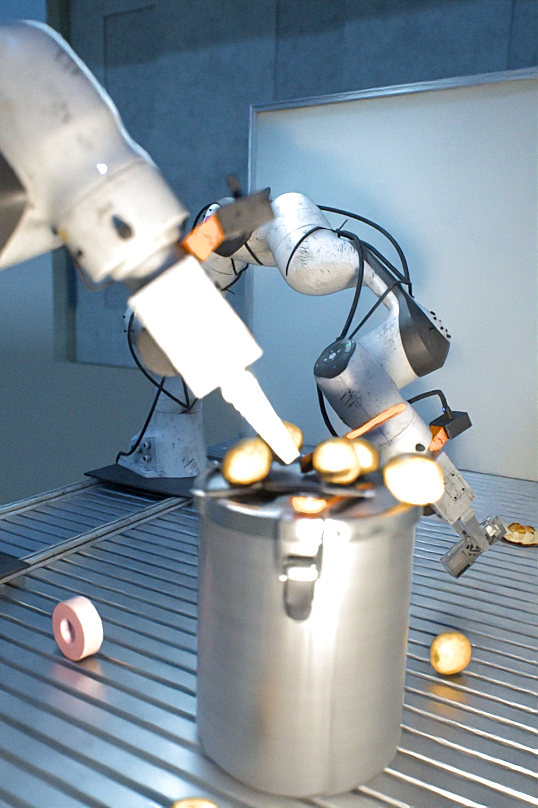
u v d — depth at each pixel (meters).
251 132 1.842
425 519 1.300
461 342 1.639
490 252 1.577
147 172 0.467
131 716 0.679
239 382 0.495
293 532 0.521
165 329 0.478
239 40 9.287
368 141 1.693
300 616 0.528
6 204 0.456
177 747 0.634
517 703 0.718
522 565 1.099
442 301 1.650
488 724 0.682
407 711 0.709
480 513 1.346
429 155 1.620
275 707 0.554
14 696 0.719
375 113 1.674
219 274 1.302
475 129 1.558
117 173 0.451
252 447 0.597
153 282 0.472
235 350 0.486
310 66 8.871
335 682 0.550
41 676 0.745
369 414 0.858
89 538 1.111
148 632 0.844
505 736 0.664
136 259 0.472
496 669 0.783
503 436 1.617
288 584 0.523
